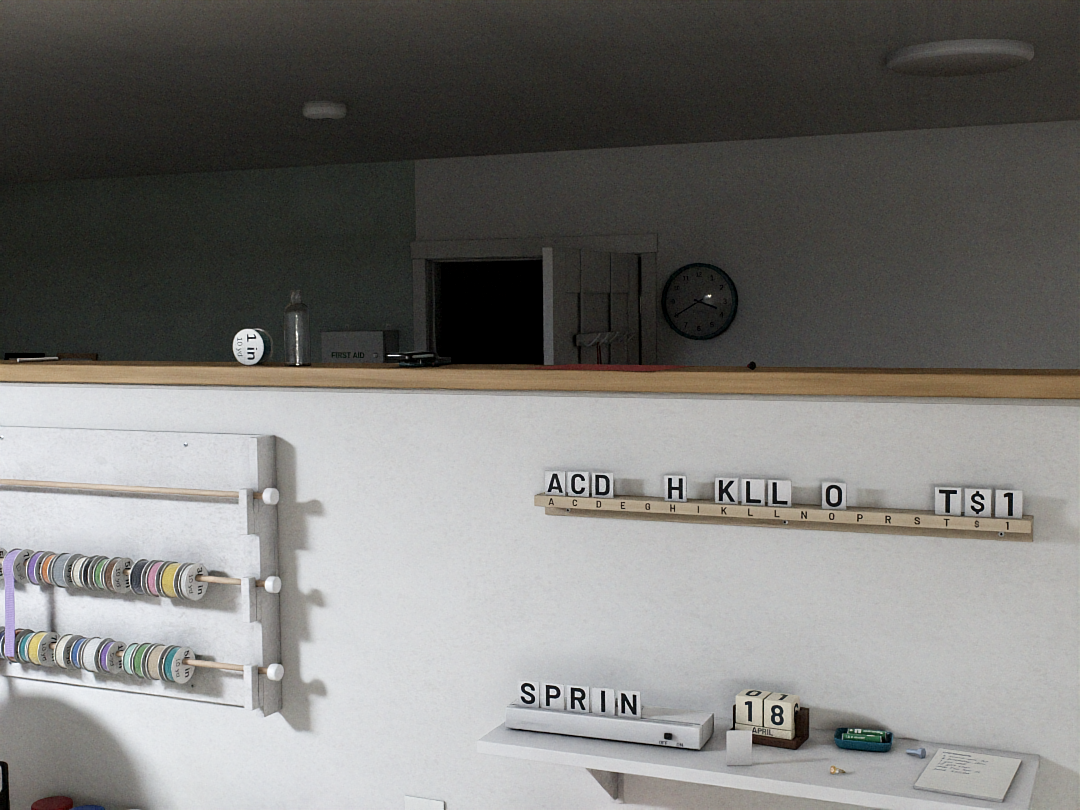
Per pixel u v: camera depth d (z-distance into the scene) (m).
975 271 4.740
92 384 2.332
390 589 2.123
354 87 3.713
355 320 5.758
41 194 6.393
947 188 4.757
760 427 1.867
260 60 3.290
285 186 5.849
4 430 2.402
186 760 2.309
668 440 1.922
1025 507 1.736
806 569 1.856
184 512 2.256
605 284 4.864
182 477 2.253
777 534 1.868
